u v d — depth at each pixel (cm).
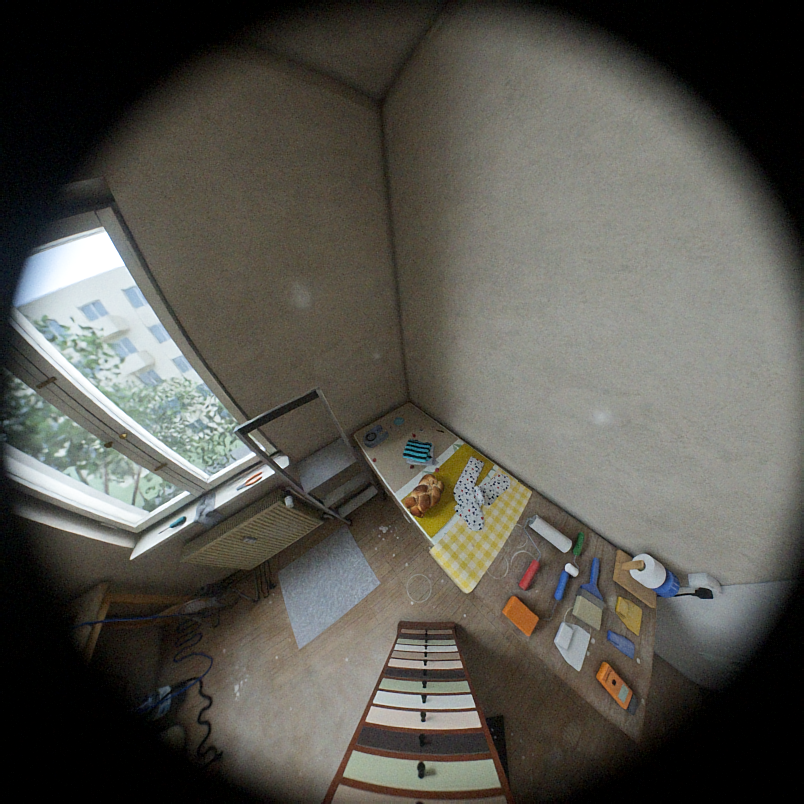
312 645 48.5
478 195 29.1
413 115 20.3
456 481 73.6
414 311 77.6
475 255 41.3
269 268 38.7
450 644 43.1
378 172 39.1
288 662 37.8
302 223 37.1
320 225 41.1
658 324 16.5
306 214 36.0
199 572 49.0
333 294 59.8
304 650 45.3
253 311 41.9
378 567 93.0
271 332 50.0
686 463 16.9
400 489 72.2
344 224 46.0
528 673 34.3
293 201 31.0
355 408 99.4
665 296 13.6
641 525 28.0
